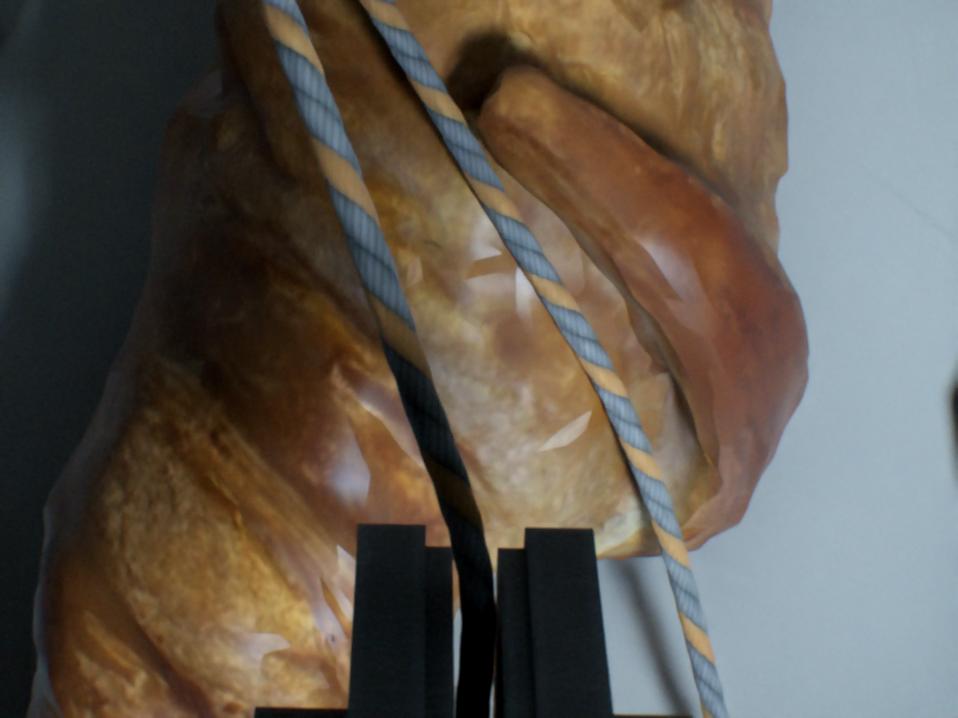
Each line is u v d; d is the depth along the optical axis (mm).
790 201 331
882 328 326
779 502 321
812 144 333
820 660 315
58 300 331
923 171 331
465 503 199
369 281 197
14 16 341
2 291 331
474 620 201
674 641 317
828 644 316
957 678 314
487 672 202
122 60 339
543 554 201
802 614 317
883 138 333
